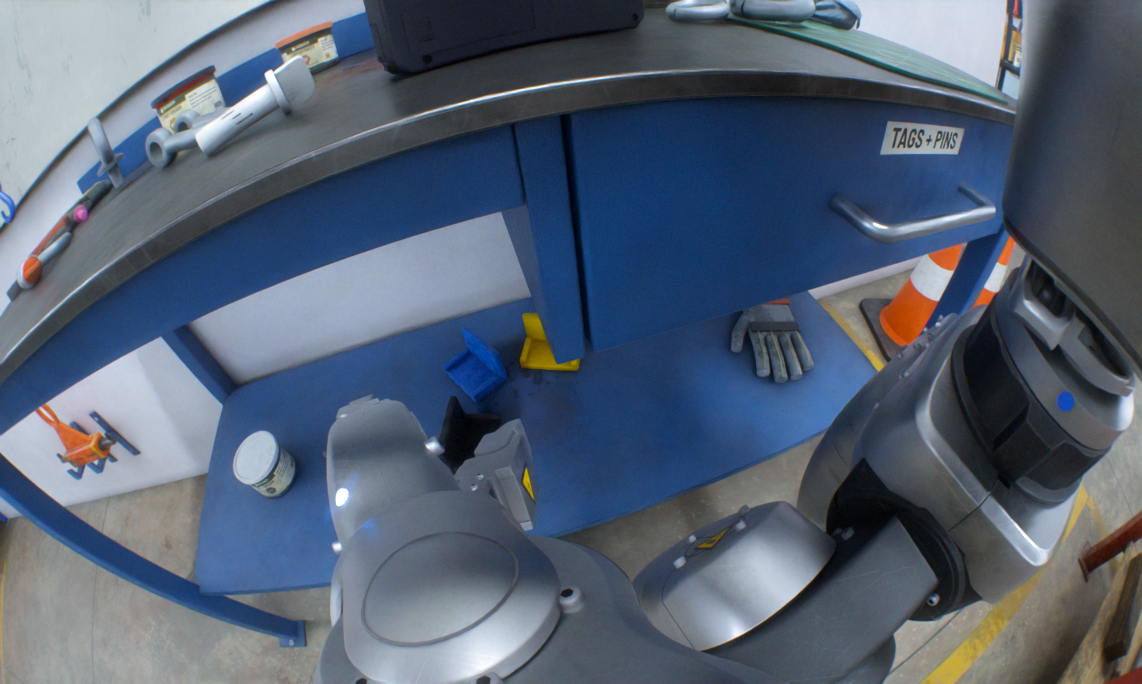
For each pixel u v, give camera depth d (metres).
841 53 0.185
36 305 0.112
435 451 0.123
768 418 0.618
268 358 0.803
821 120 0.179
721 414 0.635
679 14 0.248
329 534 0.555
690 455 0.596
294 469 0.623
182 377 0.746
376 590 0.056
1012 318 0.091
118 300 0.133
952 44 0.606
